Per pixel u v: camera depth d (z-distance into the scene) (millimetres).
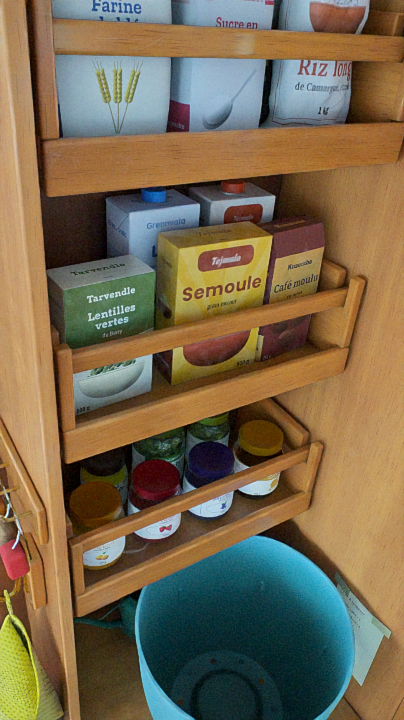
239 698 910
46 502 582
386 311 674
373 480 761
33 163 397
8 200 431
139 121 467
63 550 618
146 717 891
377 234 659
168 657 932
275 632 957
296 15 516
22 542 703
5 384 626
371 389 725
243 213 683
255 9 478
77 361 536
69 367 515
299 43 491
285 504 847
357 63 602
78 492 735
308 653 901
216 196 673
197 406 631
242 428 857
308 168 543
